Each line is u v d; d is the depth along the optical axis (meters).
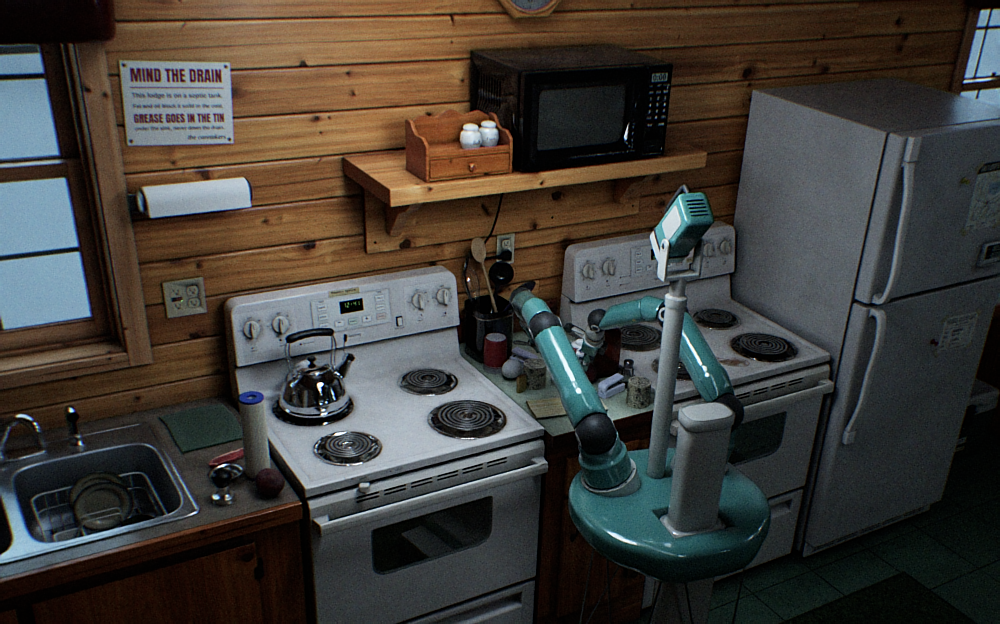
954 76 4.534
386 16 3.109
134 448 3.064
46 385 3.048
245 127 3.027
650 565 2.657
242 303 3.157
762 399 3.709
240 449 3.057
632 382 3.375
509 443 3.175
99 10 2.619
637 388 3.356
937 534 4.488
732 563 2.710
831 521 4.158
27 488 2.939
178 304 3.143
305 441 3.075
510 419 3.265
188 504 2.811
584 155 3.249
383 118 3.238
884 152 3.476
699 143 3.955
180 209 2.908
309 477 2.909
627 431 3.411
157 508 3.089
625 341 3.789
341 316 3.331
